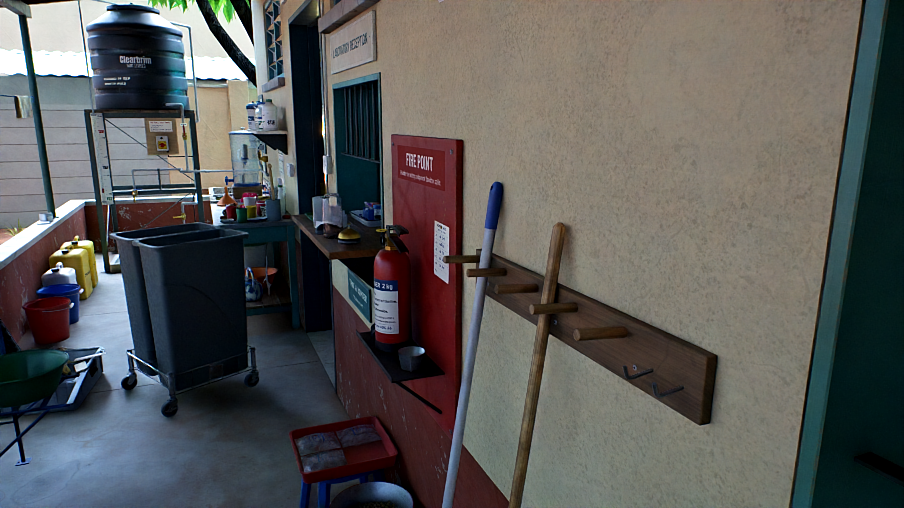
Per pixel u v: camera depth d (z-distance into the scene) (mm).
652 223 859
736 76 705
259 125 4603
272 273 4817
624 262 924
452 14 1449
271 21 5126
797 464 677
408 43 1761
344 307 2956
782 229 665
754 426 723
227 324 3245
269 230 4180
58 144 8329
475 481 1562
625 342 906
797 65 632
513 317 1285
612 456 995
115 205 6755
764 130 676
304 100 3961
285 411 3142
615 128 917
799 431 666
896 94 575
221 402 3240
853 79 583
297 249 4370
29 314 4002
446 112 1536
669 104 808
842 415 649
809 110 624
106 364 3737
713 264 761
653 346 848
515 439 1324
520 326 1258
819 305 634
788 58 641
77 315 4505
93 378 3427
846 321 619
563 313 1061
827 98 605
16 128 8114
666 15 800
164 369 3120
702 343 789
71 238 5974
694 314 798
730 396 753
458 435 1365
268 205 4183
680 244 811
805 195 636
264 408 3174
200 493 2453
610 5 904
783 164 657
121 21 5683
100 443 2828
